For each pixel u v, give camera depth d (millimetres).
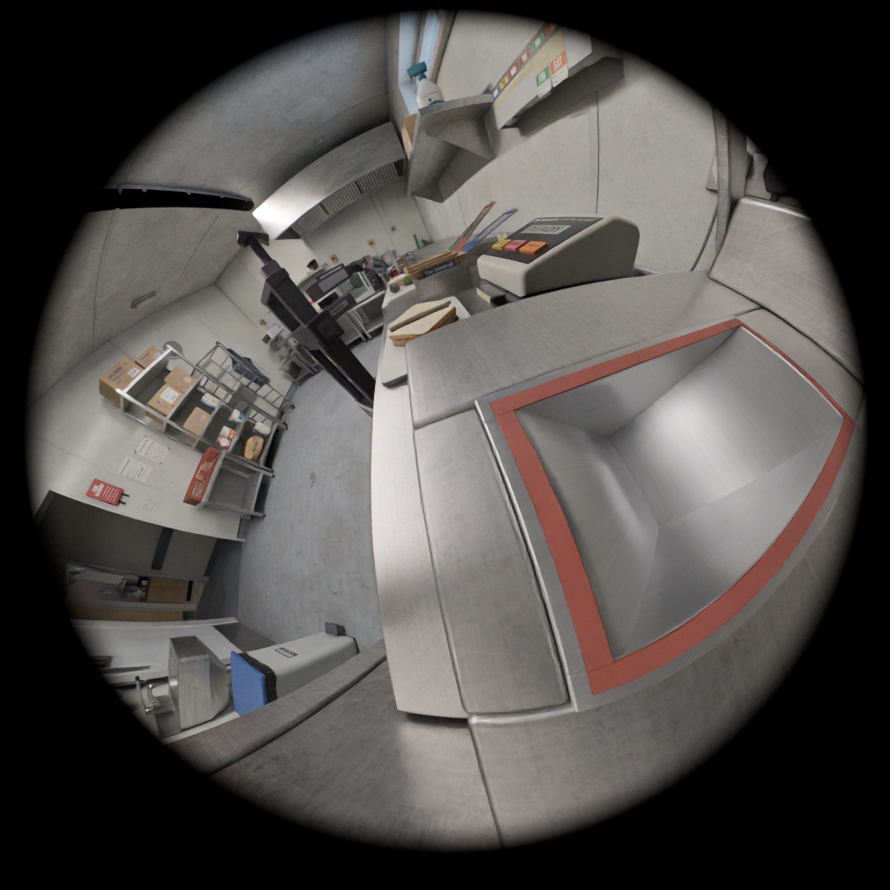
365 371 1075
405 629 118
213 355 1566
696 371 63
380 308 2962
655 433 88
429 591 133
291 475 1731
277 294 539
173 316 934
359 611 819
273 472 1928
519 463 51
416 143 293
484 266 268
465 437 66
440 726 57
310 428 2070
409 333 304
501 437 59
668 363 55
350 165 789
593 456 74
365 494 1270
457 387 81
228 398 1770
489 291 267
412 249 2238
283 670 316
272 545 1302
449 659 95
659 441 85
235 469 1675
